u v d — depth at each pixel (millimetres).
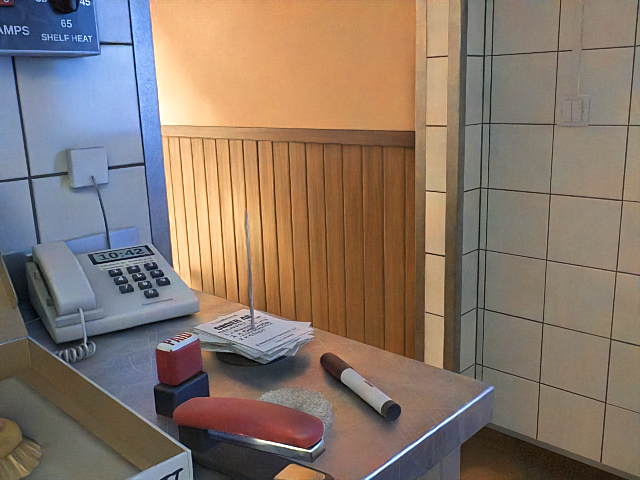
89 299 786
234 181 2813
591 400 1854
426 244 1984
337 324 2535
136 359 727
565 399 1911
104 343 777
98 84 1013
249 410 486
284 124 2527
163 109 3092
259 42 2535
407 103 2103
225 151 2816
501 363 2042
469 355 2072
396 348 2342
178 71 2948
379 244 2301
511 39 1810
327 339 767
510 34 1809
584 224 1768
